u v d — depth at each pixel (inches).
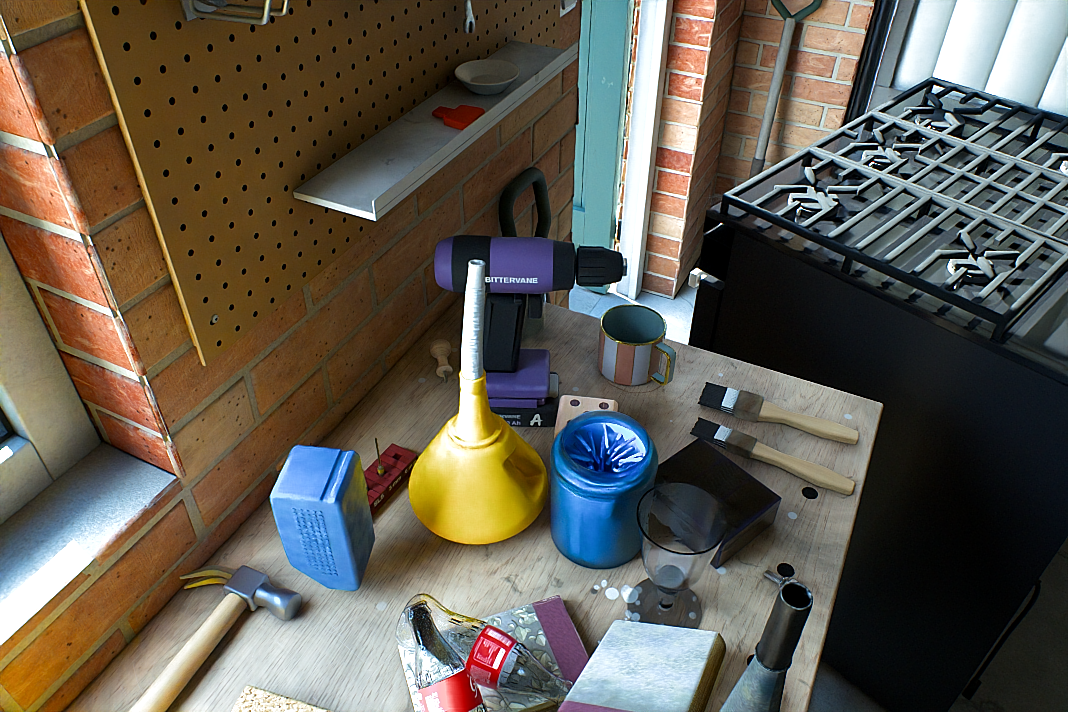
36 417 30.71
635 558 35.35
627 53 88.13
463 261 35.41
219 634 31.77
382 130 35.97
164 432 30.93
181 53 25.36
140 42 23.95
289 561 31.95
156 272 28.30
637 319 44.80
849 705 66.12
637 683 28.09
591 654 31.94
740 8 93.91
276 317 34.85
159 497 31.77
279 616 32.51
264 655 31.88
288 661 31.69
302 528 30.41
